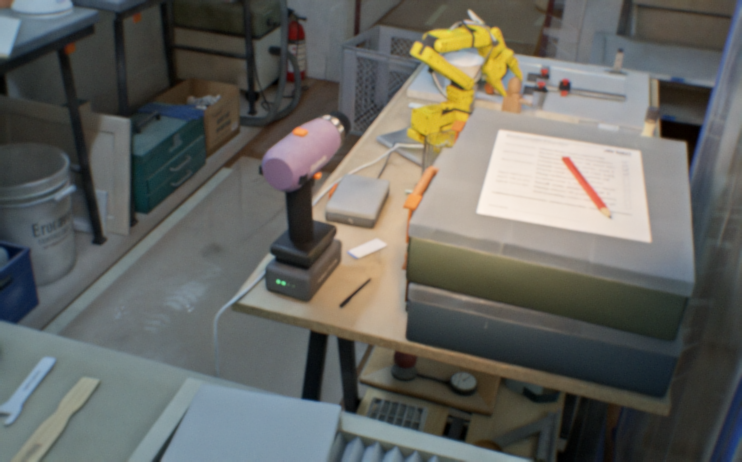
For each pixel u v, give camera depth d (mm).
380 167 1499
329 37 4073
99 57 3407
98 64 3410
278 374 2161
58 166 2489
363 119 3756
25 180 2534
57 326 2282
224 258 2644
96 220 2620
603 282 924
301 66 4097
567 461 1616
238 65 3742
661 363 954
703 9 3504
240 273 2573
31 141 2717
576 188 1072
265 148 3412
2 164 2477
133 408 962
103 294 2430
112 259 2599
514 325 988
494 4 5774
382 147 1578
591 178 1102
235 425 866
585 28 3692
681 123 3574
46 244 2386
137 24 3640
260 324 2347
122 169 2646
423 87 1835
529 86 1844
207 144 3261
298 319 1083
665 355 948
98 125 2621
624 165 1146
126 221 2705
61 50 2285
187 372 1024
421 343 1044
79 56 3273
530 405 1709
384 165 1495
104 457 893
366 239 1268
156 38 3821
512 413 1684
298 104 3871
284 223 2867
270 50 3765
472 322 1004
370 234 1282
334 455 873
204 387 915
